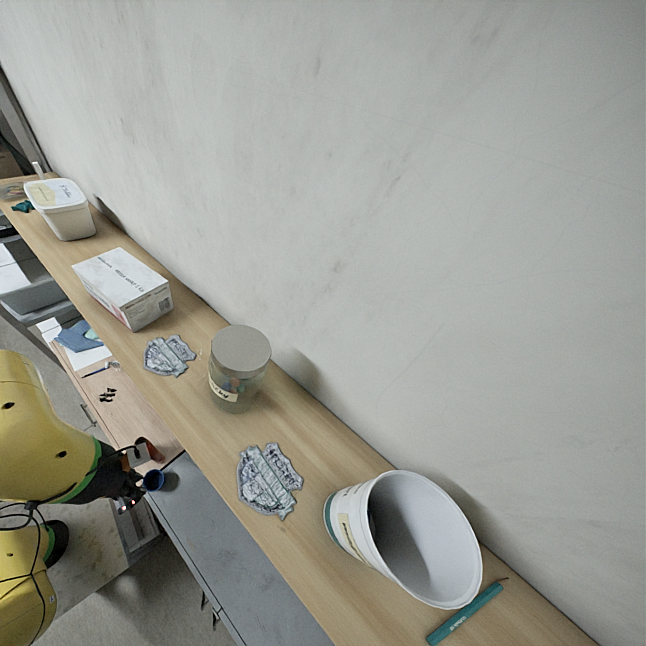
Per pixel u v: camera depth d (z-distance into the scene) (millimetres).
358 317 228
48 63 397
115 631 1142
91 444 312
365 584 239
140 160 355
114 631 1142
